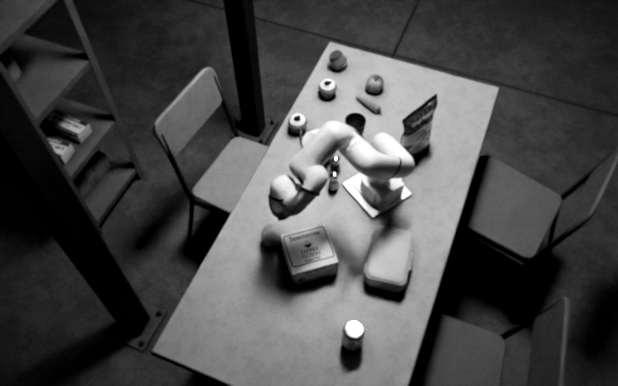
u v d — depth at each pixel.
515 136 3.173
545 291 2.641
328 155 1.616
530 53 3.556
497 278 2.679
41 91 2.218
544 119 3.244
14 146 1.439
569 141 3.151
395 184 1.970
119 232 2.829
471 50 3.573
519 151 3.112
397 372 1.689
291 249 1.824
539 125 3.219
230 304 1.814
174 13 3.788
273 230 1.875
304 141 2.065
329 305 1.811
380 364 1.703
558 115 3.261
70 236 1.792
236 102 3.327
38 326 2.553
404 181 2.086
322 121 2.253
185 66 3.500
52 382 2.411
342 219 1.993
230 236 1.956
